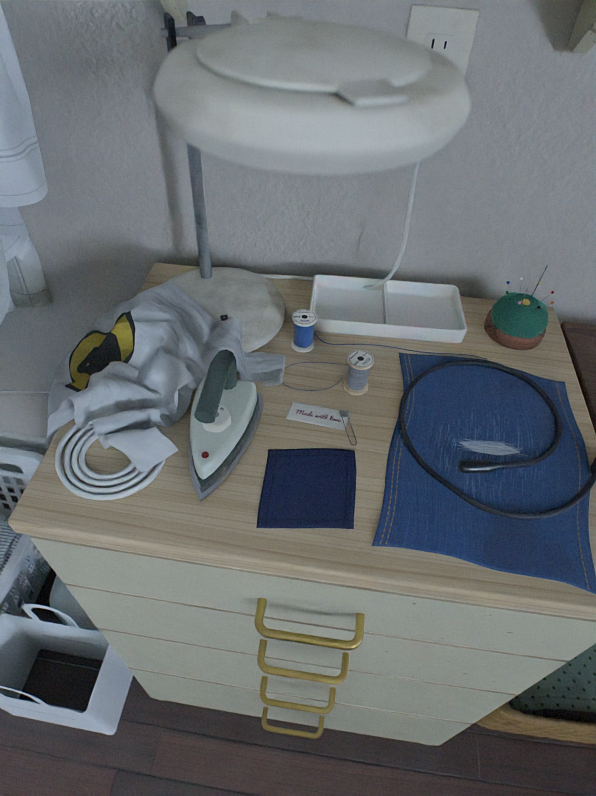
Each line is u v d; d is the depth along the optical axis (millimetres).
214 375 472
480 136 596
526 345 641
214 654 694
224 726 1024
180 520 474
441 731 852
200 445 484
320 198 681
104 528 466
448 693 678
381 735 942
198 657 717
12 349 992
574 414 578
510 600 435
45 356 993
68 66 602
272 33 227
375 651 590
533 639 500
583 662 983
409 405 577
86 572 537
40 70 609
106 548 486
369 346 644
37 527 466
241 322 626
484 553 458
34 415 1145
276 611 539
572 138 582
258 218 716
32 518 470
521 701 947
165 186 700
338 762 989
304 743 1009
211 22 549
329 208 690
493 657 553
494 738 1022
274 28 234
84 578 551
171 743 1001
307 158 192
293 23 243
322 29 235
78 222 761
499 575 447
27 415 1149
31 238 793
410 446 531
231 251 761
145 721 1025
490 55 535
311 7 527
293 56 204
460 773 980
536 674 576
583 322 762
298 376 605
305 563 450
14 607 1061
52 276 844
